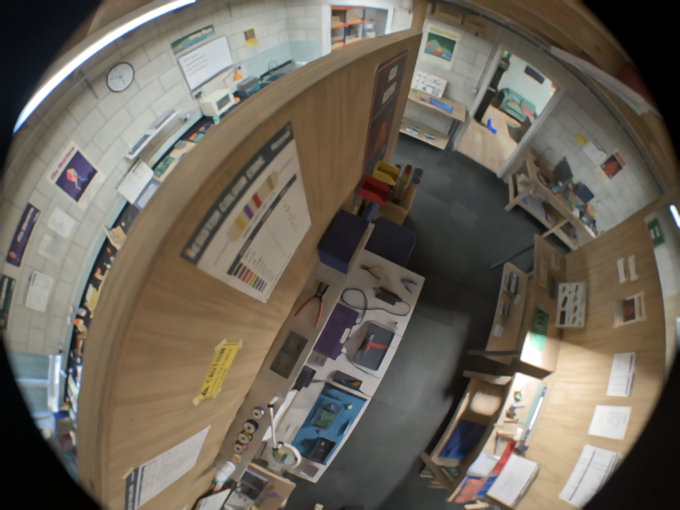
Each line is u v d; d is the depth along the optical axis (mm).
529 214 2617
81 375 112
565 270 1311
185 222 230
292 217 559
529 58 978
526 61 1036
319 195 674
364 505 1156
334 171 696
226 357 489
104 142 860
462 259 2295
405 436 1583
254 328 621
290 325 938
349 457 1493
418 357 1910
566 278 1281
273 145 334
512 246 2383
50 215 512
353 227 933
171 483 240
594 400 420
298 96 312
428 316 2062
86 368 120
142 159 1409
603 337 603
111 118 801
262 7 1287
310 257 900
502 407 978
